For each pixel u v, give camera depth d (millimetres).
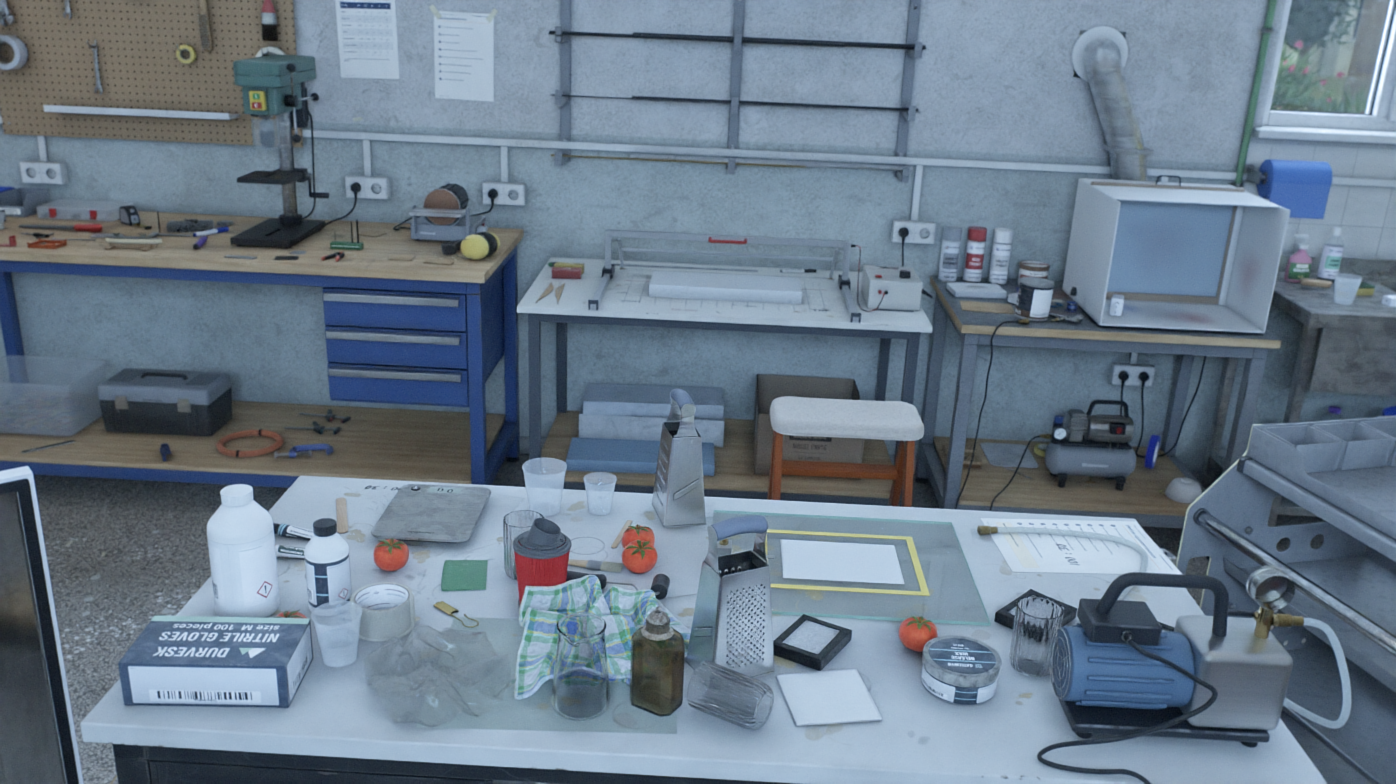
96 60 4128
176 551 3736
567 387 4514
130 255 3677
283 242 3829
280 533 2000
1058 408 4469
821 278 4176
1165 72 4047
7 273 4366
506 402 4442
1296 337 4342
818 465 3533
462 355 3757
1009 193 4205
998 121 4123
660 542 2046
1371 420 2304
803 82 4103
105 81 4169
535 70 4123
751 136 4172
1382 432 2231
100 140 4262
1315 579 2316
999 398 4464
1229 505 2289
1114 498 3983
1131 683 1527
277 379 4547
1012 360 4412
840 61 4075
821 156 4170
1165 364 4395
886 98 4111
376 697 1579
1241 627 1570
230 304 4453
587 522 2109
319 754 1502
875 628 1801
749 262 4324
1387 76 4095
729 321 3655
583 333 4439
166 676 1526
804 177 4213
